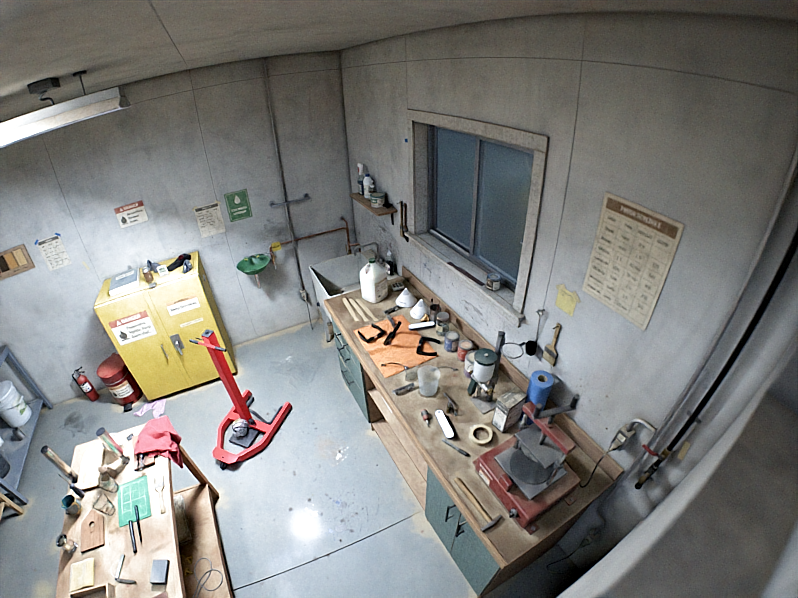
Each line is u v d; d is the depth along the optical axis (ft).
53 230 7.244
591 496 4.335
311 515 7.076
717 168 2.414
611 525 4.728
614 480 4.460
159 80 6.959
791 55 1.555
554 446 4.021
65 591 3.146
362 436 8.816
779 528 1.100
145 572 3.597
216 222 9.520
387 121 7.593
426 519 6.968
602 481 4.496
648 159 3.003
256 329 11.897
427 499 6.139
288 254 11.121
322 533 6.740
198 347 9.458
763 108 1.890
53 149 6.395
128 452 5.169
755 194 2.181
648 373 3.701
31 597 4.637
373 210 8.562
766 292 2.227
